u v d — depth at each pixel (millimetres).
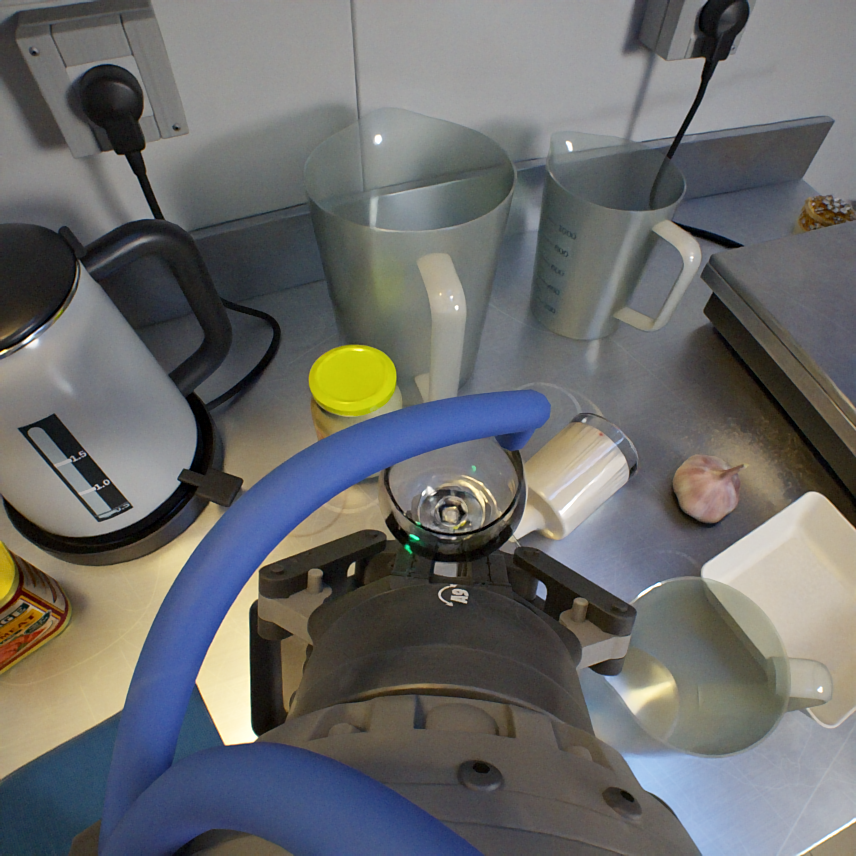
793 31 594
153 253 374
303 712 120
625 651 199
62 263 321
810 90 675
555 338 592
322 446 72
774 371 534
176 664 62
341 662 130
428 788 71
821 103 700
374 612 146
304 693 130
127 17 347
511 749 82
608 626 196
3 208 448
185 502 457
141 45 356
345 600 189
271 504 67
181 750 375
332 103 489
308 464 70
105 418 364
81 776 361
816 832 359
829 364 474
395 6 441
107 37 345
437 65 495
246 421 525
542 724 92
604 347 588
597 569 461
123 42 351
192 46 410
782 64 626
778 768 380
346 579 221
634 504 493
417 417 80
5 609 355
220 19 402
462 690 113
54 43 337
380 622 140
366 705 101
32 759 366
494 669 120
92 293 341
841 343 489
